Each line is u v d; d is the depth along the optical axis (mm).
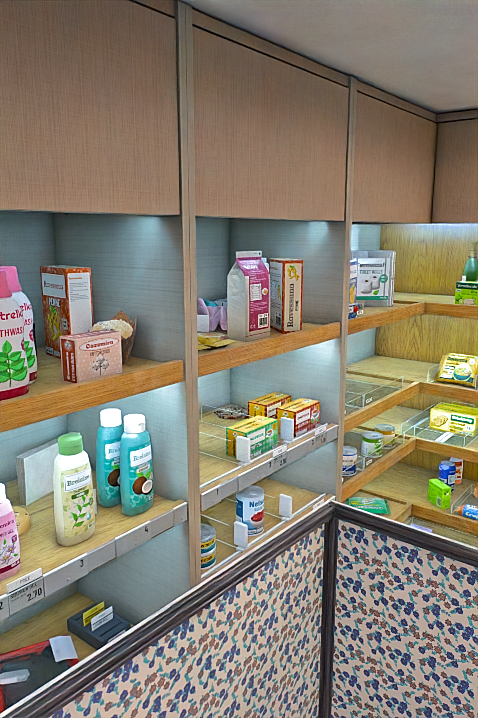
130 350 1176
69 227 1310
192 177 1101
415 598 1016
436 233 2457
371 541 1055
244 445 1408
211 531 1419
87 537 1085
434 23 1147
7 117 808
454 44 1275
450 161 1990
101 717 718
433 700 1026
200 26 1078
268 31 1193
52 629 1391
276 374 1814
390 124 1725
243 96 1192
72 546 1062
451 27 1169
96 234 1256
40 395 907
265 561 920
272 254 1749
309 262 1674
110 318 1273
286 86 1301
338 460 1734
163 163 1045
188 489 1210
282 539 961
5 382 896
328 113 1452
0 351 886
